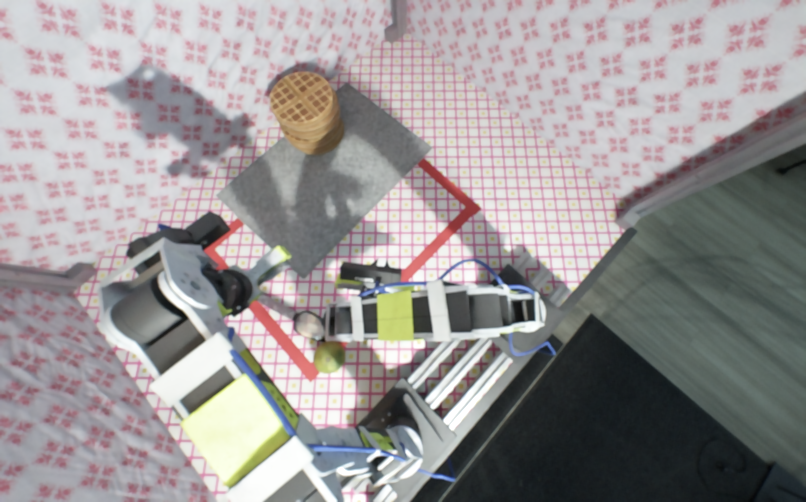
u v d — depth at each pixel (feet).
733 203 5.758
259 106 2.736
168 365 0.839
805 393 4.880
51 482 1.542
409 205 2.759
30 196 1.966
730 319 5.192
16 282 2.173
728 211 5.715
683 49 1.692
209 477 2.201
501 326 1.197
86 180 2.138
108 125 2.002
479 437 4.717
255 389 0.846
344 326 1.586
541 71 2.438
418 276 2.585
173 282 0.839
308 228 2.690
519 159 2.878
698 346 5.078
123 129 2.081
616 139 2.380
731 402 4.850
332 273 2.596
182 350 0.847
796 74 1.451
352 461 1.045
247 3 2.088
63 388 1.926
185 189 2.787
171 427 2.289
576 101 2.400
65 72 1.680
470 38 2.725
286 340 2.451
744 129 1.747
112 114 1.975
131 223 2.632
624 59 1.942
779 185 5.852
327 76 3.066
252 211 2.735
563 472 4.587
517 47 2.443
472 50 2.806
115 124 2.026
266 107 2.798
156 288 0.858
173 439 2.255
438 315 1.119
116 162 2.197
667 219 5.679
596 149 2.582
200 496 2.088
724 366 4.993
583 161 2.778
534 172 2.841
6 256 2.110
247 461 0.823
